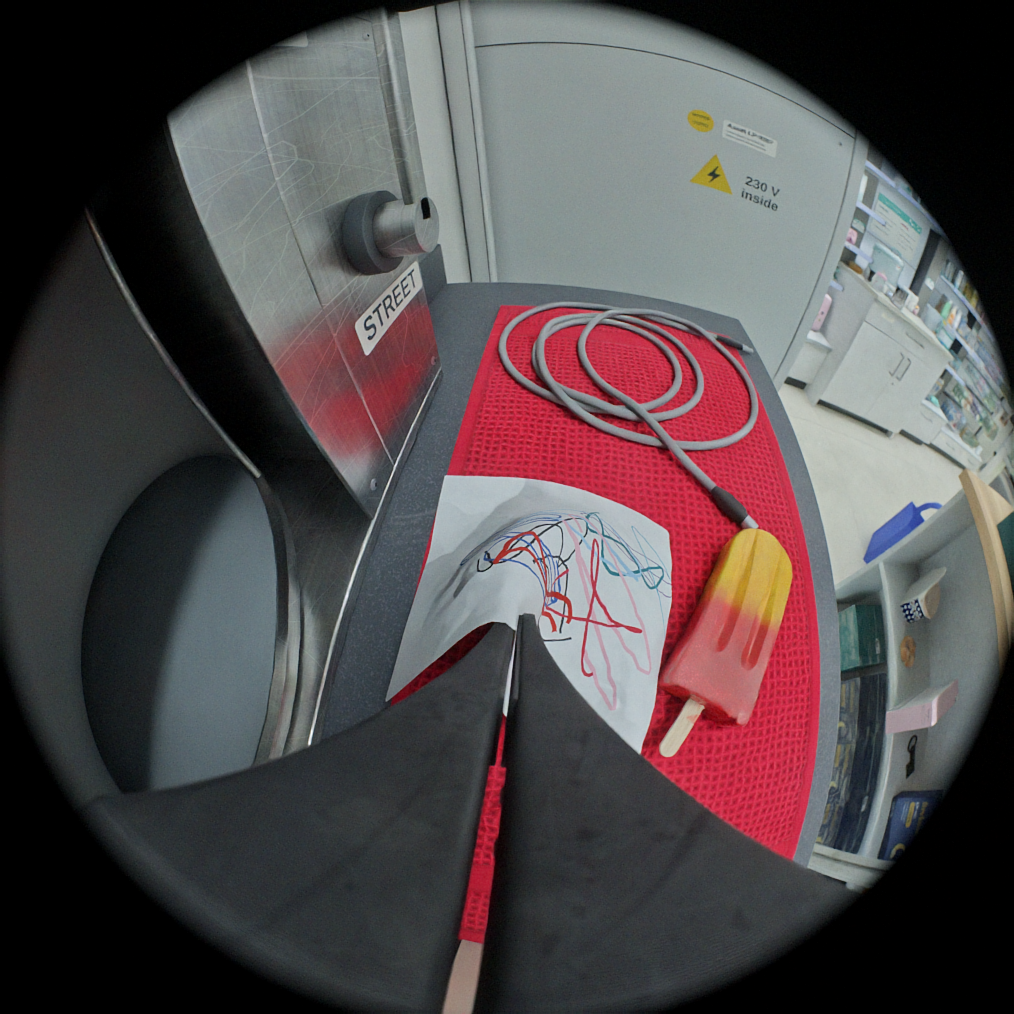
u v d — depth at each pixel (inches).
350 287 5.33
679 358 11.29
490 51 5.98
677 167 11.07
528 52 5.93
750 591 6.21
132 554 7.38
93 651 5.50
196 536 7.50
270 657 5.89
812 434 55.28
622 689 5.45
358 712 6.44
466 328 12.89
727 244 14.37
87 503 6.58
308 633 6.81
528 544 5.15
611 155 11.66
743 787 4.75
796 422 57.00
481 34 4.74
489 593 4.22
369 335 6.42
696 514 8.12
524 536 5.29
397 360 7.90
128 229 2.14
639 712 5.34
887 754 12.86
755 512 8.03
